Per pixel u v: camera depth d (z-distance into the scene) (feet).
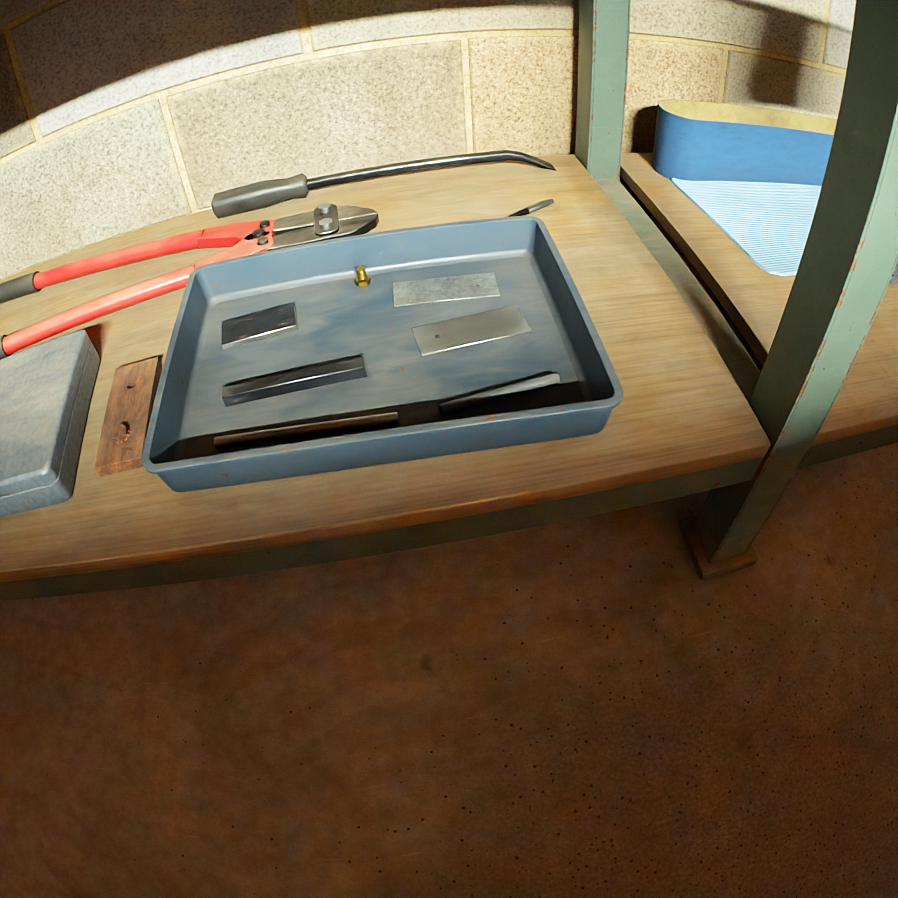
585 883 1.437
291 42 2.062
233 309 1.974
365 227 2.166
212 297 2.005
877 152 0.834
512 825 1.581
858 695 1.667
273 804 1.644
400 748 1.760
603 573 2.092
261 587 2.136
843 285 1.080
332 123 2.413
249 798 1.655
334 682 1.907
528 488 1.479
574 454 1.532
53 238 2.477
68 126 2.066
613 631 1.955
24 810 1.534
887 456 2.288
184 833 1.562
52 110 1.962
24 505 1.487
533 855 1.514
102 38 1.785
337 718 1.829
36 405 1.578
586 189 2.367
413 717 1.823
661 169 2.436
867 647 1.772
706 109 2.363
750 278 1.965
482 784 1.672
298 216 2.236
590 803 1.602
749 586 1.999
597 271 1.997
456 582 2.113
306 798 1.659
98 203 2.416
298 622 2.046
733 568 2.024
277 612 2.072
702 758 1.643
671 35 2.202
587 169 2.503
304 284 2.020
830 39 2.130
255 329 1.863
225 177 2.507
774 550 2.076
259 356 1.813
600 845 1.511
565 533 2.203
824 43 2.168
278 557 1.533
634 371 1.698
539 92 2.427
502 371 1.705
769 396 1.496
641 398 1.634
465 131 2.554
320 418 1.640
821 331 1.203
